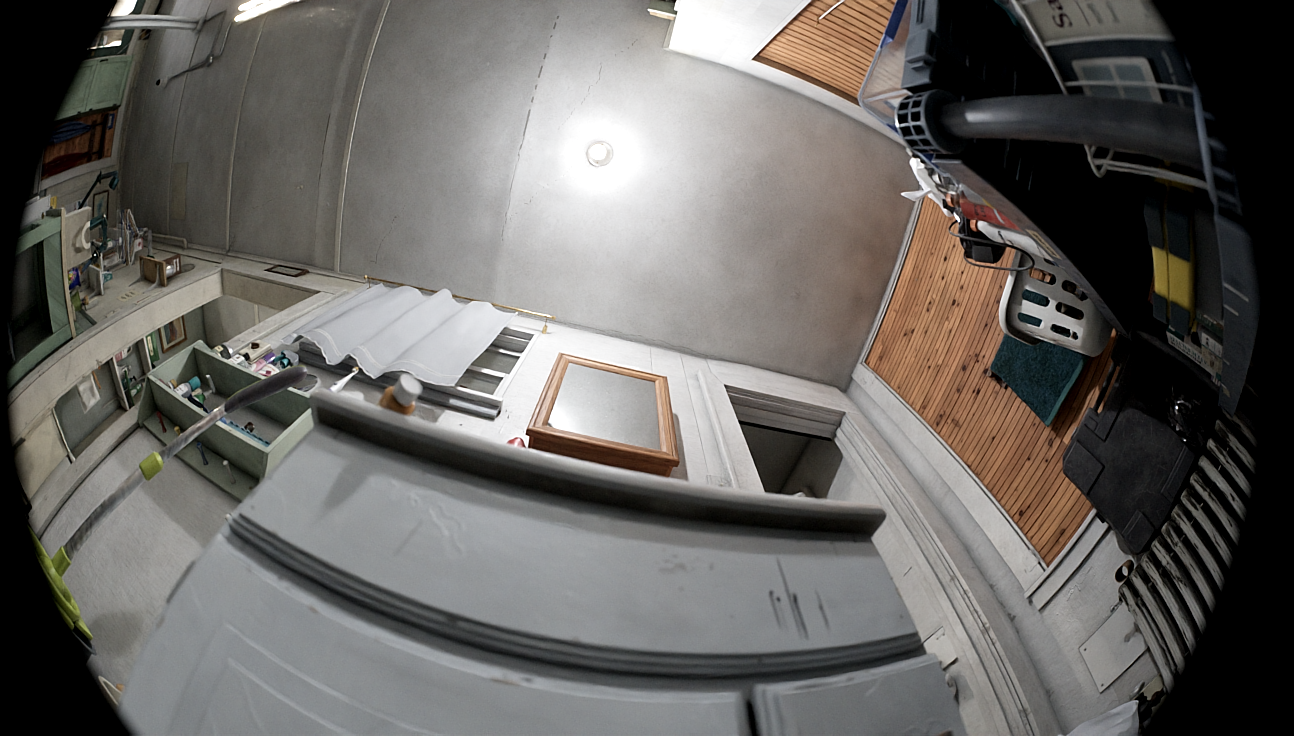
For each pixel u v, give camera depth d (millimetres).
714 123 1607
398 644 174
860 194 1713
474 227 1800
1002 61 269
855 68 1073
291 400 796
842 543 360
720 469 1241
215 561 142
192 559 371
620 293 1943
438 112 1551
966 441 1203
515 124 1602
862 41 857
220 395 788
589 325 2009
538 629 218
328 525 226
